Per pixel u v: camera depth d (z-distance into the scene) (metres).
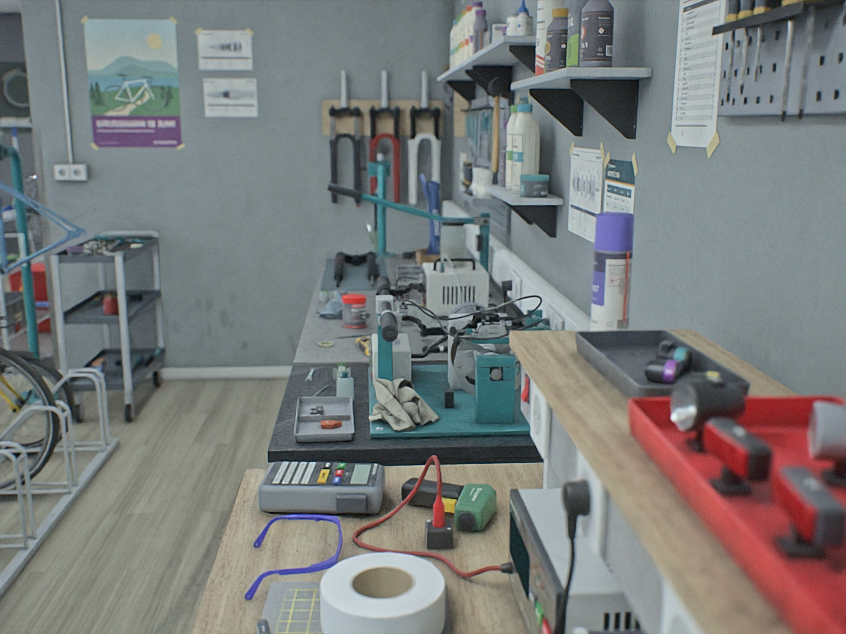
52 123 4.924
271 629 1.078
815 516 0.538
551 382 0.972
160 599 2.833
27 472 3.122
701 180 1.353
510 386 1.782
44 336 6.330
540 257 2.593
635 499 0.668
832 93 0.941
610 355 1.072
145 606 2.792
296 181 5.083
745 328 1.202
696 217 1.375
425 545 1.301
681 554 0.582
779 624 0.501
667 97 1.499
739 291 1.220
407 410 1.775
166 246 5.116
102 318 4.343
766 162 1.134
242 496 1.471
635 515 0.655
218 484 3.740
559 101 2.073
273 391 5.050
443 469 1.589
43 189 4.998
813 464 0.728
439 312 2.816
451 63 3.942
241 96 4.957
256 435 4.332
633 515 0.660
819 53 0.966
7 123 5.907
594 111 1.972
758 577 0.529
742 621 0.504
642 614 0.701
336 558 1.163
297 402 1.971
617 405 0.892
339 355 2.375
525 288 2.544
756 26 1.120
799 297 1.052
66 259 4.268
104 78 4.888
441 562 1.250
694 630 0.566
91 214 5.048
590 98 1.663
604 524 0.799
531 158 2.377
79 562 3.071
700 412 0.729
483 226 3.177
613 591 0.919
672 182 1.480
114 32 4.839
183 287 5.176
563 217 2.289
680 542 0.599
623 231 1.110
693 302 1.391
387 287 2.092
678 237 1.454
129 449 4.141
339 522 1.375
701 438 0.755
